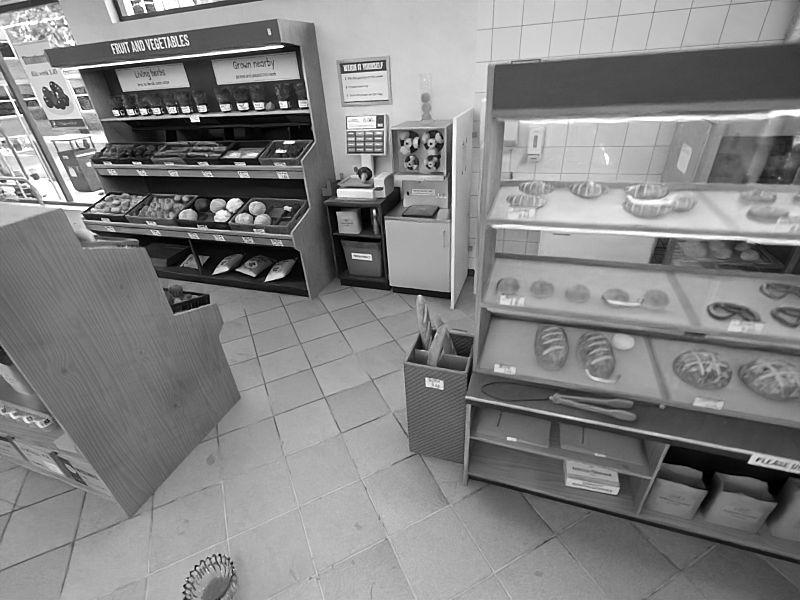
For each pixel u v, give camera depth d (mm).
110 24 3762
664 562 1604
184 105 3739
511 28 2752
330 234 3550
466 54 2922
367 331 3159
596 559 1630
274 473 2086
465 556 1673
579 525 1752
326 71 3319
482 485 1948
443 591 1568
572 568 1608
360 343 3026
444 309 3364
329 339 3098
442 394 1843
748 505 1509
